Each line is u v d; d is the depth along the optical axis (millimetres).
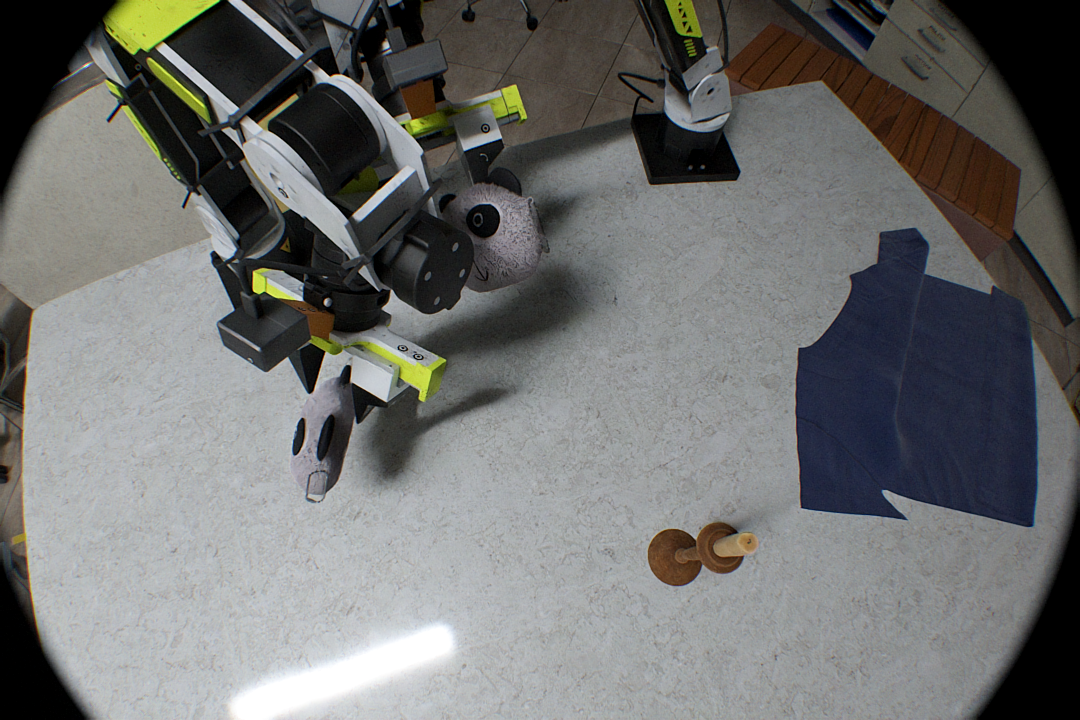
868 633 474
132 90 336
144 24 233
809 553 509
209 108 257
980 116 1503
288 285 400
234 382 586
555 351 605
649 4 491
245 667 460
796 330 620
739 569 504
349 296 350
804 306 634
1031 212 1451
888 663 461
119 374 590
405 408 574
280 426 564
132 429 560
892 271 652
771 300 637
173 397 578
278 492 534
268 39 264
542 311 628
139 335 613
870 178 735
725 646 474
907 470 541
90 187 991
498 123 444
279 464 546
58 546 499
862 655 466
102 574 490
